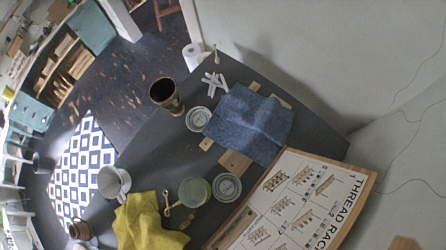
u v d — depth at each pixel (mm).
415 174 178
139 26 2030
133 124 1587
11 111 909
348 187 305
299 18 412
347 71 436
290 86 738
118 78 1776
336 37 373
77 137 1610
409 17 141
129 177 563
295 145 570
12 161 1371
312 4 339
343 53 397
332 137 565
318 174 394
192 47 888
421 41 150
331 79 520
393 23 194
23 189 1480
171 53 1794
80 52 1859
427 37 125
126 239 455
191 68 982
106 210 547
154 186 565
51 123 1740
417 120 228
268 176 529
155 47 1851
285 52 585
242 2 498
